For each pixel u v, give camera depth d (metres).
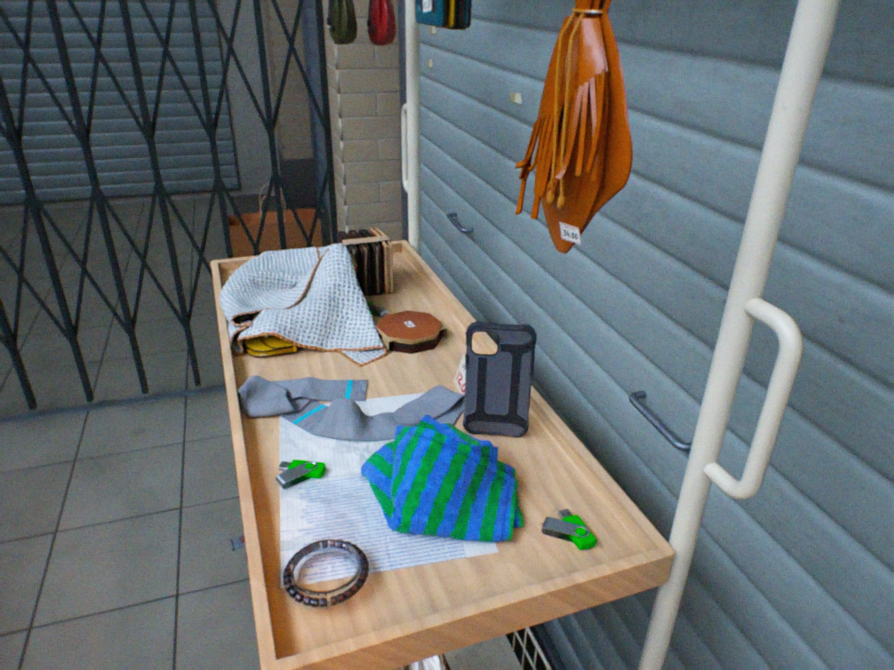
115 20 3.691
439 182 1.705
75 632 1.457
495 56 1.247
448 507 0.662
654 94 0.804
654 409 0.896
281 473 0.738
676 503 0.885
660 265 0.840
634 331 0.917
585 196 0.494
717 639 0.830
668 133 0.791
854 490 0.603
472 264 1.535
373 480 0.717
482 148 1.381
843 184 0.577
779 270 0.653
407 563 0.641
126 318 2.096
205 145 4.133
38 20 3.584
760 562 0.736
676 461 0.864
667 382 0.866
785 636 0.716
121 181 4.079
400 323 1.036
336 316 1.025
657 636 0.697
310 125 3.952
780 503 0.695
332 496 0.721
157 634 1.456
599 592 0.616
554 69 0.490
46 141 3.856
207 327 2.726
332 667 0.534
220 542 1.696
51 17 1.683
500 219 1.333
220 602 1.534
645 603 0.989
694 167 0.752
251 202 4.236
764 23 0.629
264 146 4.271
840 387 0.603
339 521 0.688
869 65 0.534
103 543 1.685
